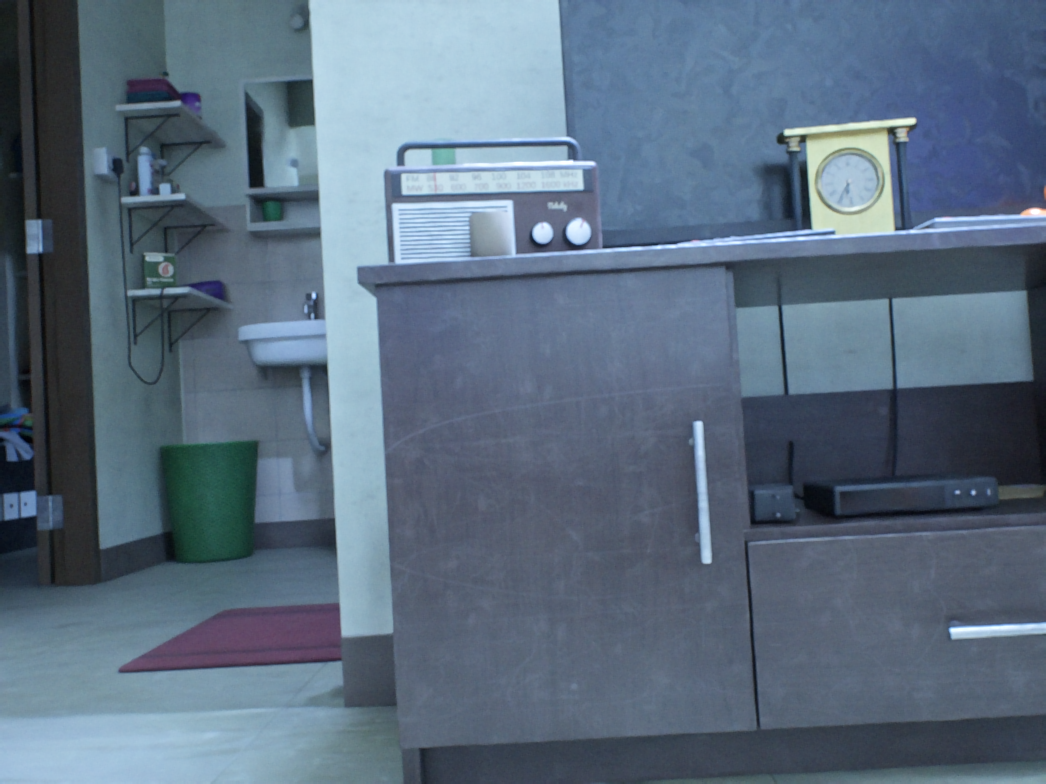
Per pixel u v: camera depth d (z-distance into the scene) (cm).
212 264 381.9
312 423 358.3
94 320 310.3
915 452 141.1
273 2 386.1
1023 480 140.6
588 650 101.6
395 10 147.5
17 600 274.8
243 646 187.4
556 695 101.5
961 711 100.6
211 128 384.6
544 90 146.6
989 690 100.6
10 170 558.0
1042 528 101.2
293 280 381.0
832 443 141.4
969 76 127.2
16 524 430.0
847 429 141.4
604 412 102.5
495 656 101.8
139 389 341.7
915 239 101.1
